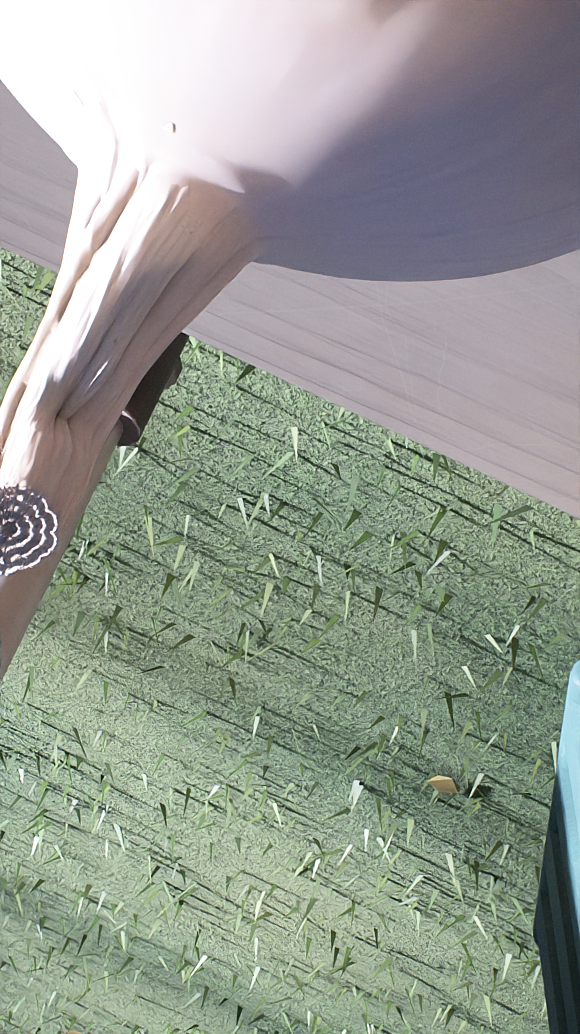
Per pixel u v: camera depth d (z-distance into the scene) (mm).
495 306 479
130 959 3727
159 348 318
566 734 205
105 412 315
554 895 207
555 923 206
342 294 495
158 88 307
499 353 492
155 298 314
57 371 312
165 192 313
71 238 321
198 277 317
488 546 2297
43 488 304
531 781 2657
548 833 212
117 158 317
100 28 307
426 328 494
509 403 505
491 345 490
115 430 1510
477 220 319
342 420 2247
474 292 478
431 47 297
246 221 318
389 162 308
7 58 325
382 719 2721
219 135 309
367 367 514
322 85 301
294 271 495
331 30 297
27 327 2306
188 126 309
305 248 324
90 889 3527
